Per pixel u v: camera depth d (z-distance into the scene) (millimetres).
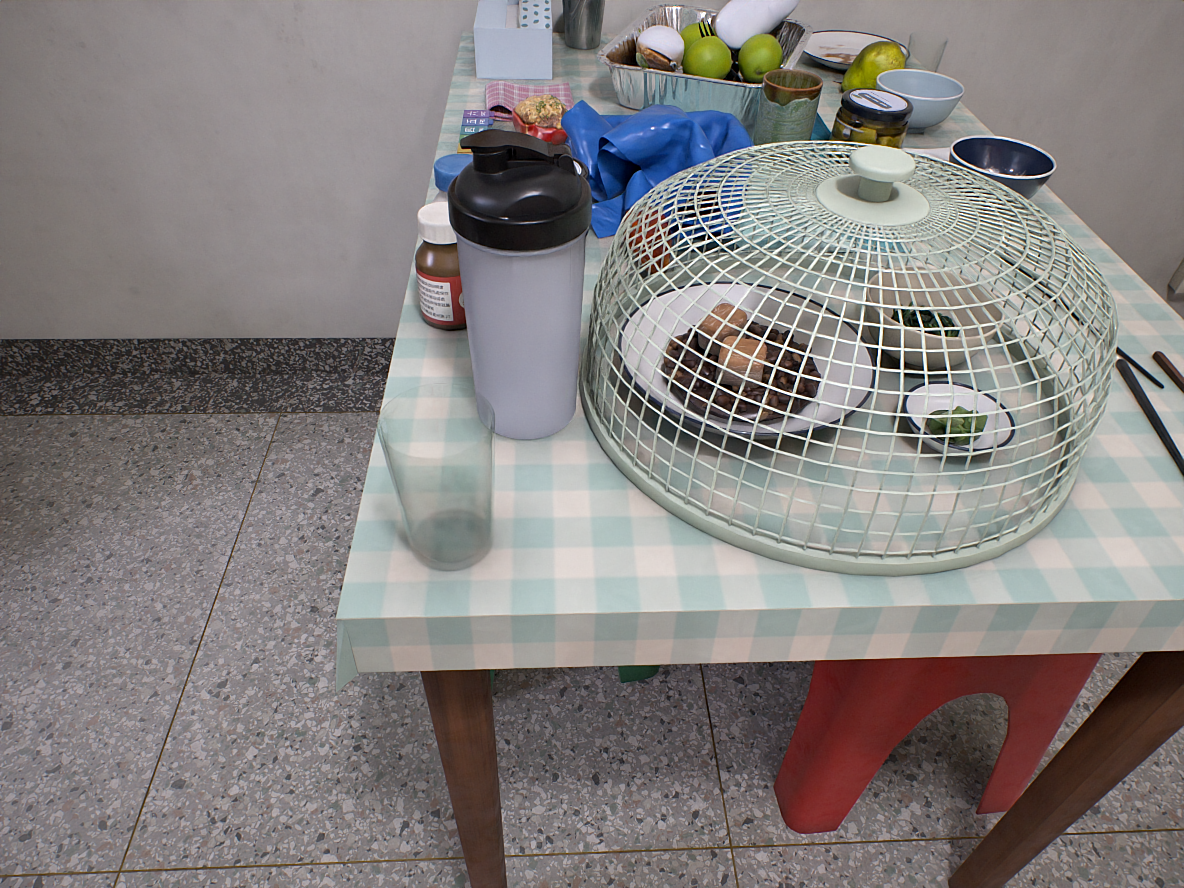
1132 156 1620
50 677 1300
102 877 1087
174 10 1359
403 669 543
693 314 732
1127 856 1146
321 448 1706
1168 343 757
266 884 1086
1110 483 618
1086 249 885
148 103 1459
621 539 562
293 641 1362
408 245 1677
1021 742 1060
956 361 678
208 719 1256
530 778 1203
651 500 590
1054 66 1492
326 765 1208
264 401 1811
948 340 653
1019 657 932
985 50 1466
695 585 535
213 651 1343
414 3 1369
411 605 517
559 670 1337
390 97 1472
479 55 1193
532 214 506
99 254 1657
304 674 1317
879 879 1114
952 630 547
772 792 1198
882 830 1163
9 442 1691
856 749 1020
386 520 569
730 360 623
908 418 630
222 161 1538
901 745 1258
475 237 513
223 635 1366
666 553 554
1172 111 1561
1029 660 939
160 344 1813
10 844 1114
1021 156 955
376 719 1264
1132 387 700
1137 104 1548
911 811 1184
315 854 1116
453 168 726
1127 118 1566
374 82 1453
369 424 1765
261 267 1695
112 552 1488
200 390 1833
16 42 1380
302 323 1795
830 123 1126
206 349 1828
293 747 1227
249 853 1114
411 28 1395
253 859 1109
